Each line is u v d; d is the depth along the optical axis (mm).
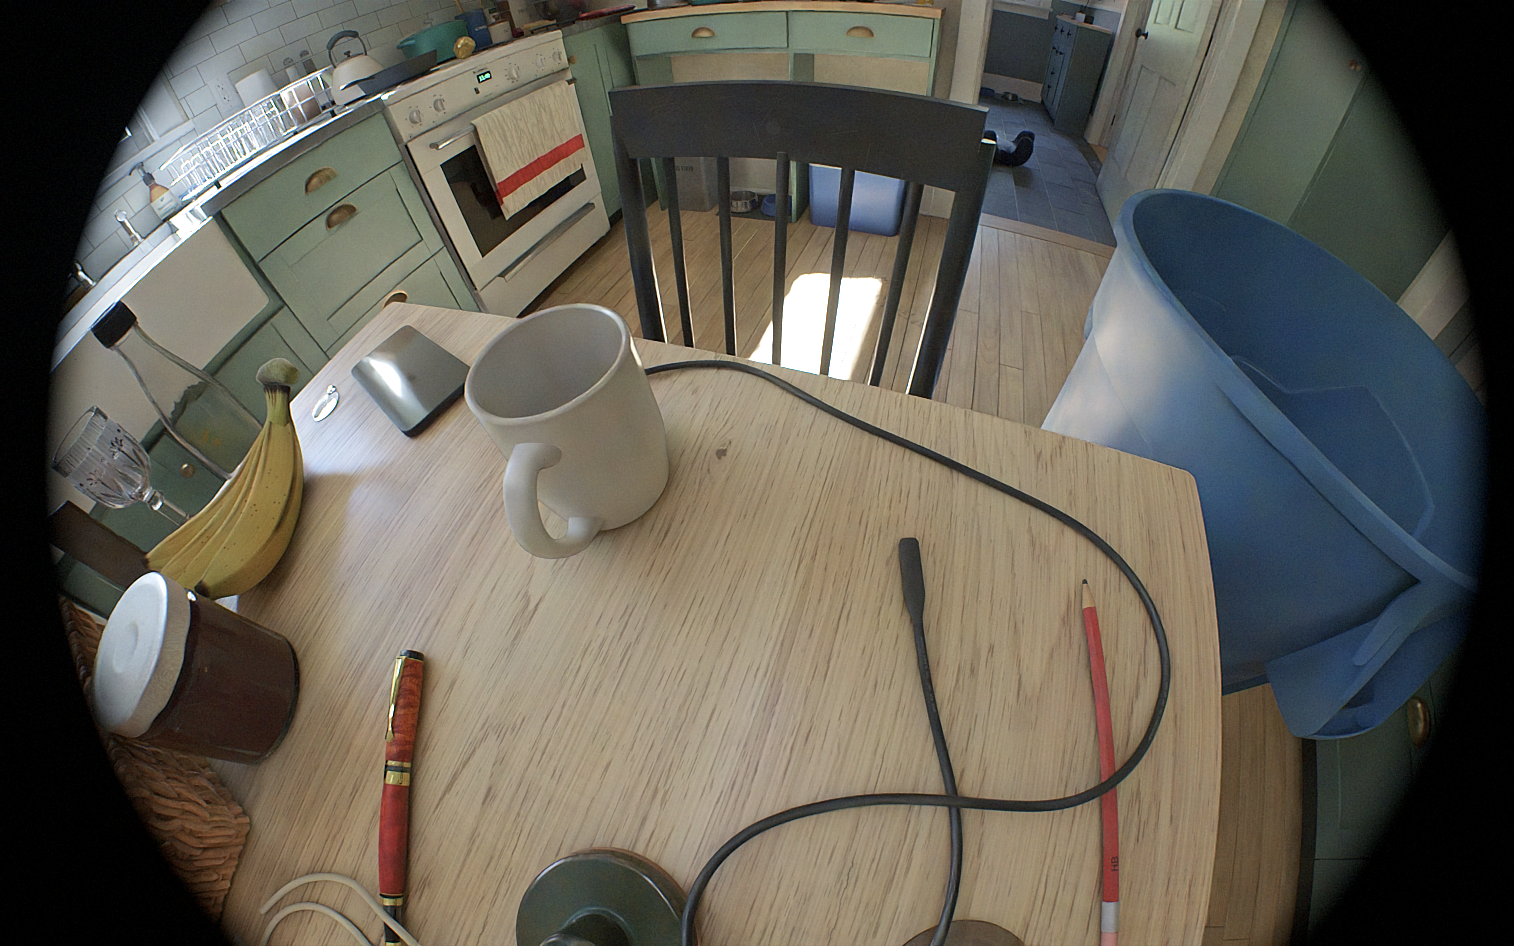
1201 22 982
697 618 217
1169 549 219
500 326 365
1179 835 136
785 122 386
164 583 128
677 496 257
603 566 234
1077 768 163
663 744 183
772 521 246
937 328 462
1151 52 1454
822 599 220
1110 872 130
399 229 1030
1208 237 512
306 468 285
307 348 875
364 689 192
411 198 1023
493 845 154
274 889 121
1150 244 525
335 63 955
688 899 136
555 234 1547
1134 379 378
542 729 186
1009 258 1746
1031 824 152
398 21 1074
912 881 145
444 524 252
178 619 125
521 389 226
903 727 183
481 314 380
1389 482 370
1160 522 230
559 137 1343
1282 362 548
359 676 196
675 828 162
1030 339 1439
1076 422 519
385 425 306
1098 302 466
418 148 956
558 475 194
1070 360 1377
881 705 189
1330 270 418
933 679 194
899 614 213
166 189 615
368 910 127
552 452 178
